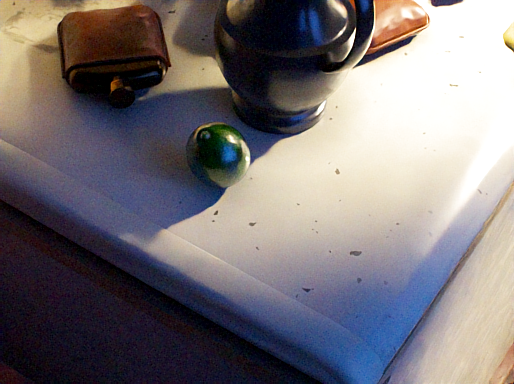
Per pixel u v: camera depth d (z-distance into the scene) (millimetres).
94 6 1063
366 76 1004
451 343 1125
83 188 882
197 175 867
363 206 885
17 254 966
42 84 975
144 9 1010
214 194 886
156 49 969
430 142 944
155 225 857
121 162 907
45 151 912
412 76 1008
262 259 840
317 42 863
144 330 912
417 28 1036
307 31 859
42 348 1065
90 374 1035
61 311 985
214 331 848
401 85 997
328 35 869
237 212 874
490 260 1102
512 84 1009
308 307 808
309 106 909
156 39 983
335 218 874
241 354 838
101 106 956
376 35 1008
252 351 836
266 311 803
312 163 918
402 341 821
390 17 1020
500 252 1145
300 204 883
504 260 1208
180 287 830
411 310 828
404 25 1025
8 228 937
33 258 951
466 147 943
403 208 886
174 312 861
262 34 861
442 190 904
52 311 997
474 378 1526
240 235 856
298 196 890
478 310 1202
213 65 1003
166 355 918
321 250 849
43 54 1006
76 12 1002
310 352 784
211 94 974
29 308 1023
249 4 867
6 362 1148
